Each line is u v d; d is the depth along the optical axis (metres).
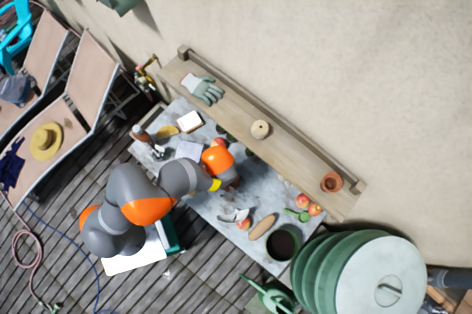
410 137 0.812
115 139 2.640
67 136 2.328
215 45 1.234
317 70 0.908
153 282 2.335
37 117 2.339
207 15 1.071
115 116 2.720
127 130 2.675
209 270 2.375
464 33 0.423
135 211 0.898
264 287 2.205
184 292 2.321
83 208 2.472
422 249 1.314
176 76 1.410
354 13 0.616
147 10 1.371
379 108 0.828
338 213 1.261
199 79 1.375
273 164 1.310
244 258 2.408
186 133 1.761
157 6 1.267
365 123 0.941
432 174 0.849
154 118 2.625
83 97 2.301
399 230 1.365
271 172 1.714
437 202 0.933
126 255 1.502
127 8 1.243
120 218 1.018
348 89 0.871
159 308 2.277
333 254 1.285
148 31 1.599
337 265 1.200
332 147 1.244
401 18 0.526
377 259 1.116
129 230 1.412
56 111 2.389
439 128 0.683
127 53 2.284
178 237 2.440
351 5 0.602
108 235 1.163
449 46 0.479
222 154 1.178
